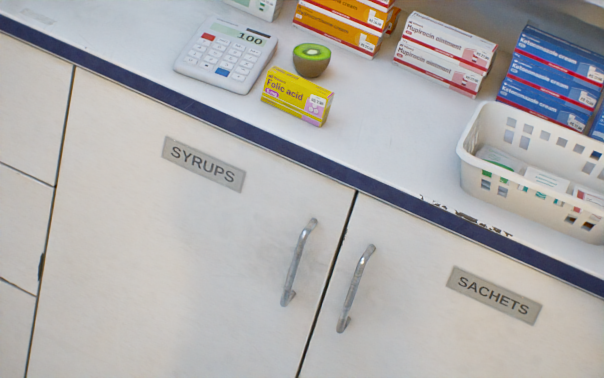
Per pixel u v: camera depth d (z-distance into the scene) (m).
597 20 1.829
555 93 1.730
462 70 1.754
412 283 1.612
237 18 1.794
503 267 1.550
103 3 1.739
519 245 1.520
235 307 1.743
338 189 1.590
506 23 1.885
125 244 1.768
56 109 1.705
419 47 1.763
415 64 1.778
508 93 1.758
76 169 1.740
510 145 1.658
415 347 1.657
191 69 1.631
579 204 1.504
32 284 1.874
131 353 1.860
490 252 1.547
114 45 1.657
